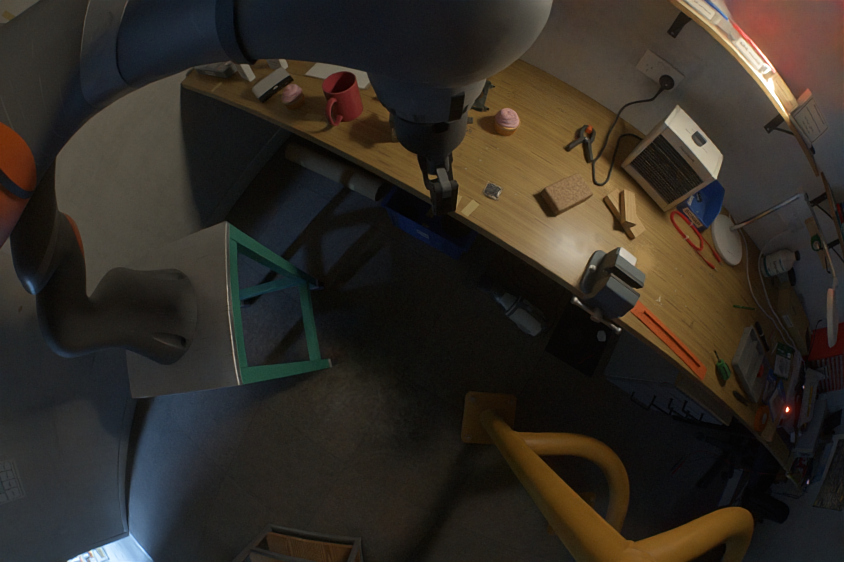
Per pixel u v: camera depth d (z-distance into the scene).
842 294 0.292
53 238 0.109
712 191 0.625
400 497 1.161
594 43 0.529
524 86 0.677
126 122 0.519
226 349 0.542
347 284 1.315
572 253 0.597
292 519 1.101
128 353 0.515
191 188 1.039
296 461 1.160
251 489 1.112
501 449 0.832
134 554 0.729
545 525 1.158
